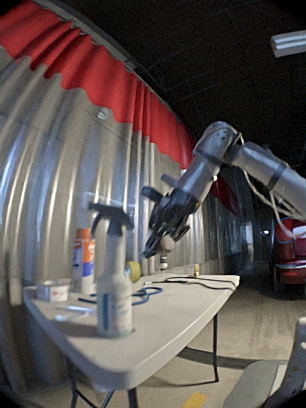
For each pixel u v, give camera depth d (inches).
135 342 9.04
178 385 24.67
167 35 114.11
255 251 308.19
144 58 144.44
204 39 113.91
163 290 25.16
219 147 13.58
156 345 8.67
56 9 42.86
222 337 46.87
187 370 30.62
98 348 7.81
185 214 15.38
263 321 51.74
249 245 221.82
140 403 18.73
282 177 11.04
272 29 79.04
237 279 30.82
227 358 33.21
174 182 15.84
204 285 26.57
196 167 14.17
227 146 13.51
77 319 11.79
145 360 6.96
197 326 12.60
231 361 31.23
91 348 7.68
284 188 11.09
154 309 16.15
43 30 28.84
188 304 17.44
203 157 13.94
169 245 13.76
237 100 192.28
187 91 190.47
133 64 93.51
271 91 161.22
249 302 80.02
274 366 15.25
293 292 76.07
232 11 75.01
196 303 17.57
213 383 23.51
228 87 159.45
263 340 37.49
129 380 5.79
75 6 72.36
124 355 7.34
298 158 281.85
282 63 114.77
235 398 11.11
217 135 13.50
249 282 132.37
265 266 218.13
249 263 214.95
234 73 150.27
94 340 8.77
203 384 23.84
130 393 9.22
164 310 15.78
